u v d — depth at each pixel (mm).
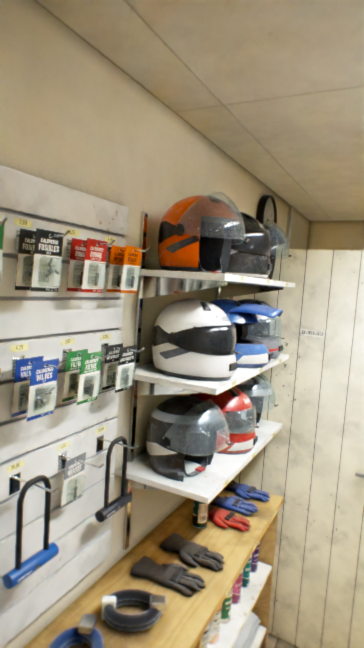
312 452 2188
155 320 1665
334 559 2159
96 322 1316
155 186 1569
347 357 2082
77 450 1298
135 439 1624
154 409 1566
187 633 1290
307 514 2217
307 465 2204
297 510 2242
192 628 1310
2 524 1070
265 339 1932
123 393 1521
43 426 1161
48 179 1115
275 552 2313
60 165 1147
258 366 1699
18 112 1012
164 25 1086
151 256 1593
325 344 2130
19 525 1019
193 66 1280
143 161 1485
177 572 1513
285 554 2286
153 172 1548
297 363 2204
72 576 1338
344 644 2155
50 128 1103
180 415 1458
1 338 1010
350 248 3754
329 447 2145
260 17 1028
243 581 2034
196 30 1098
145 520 1757
